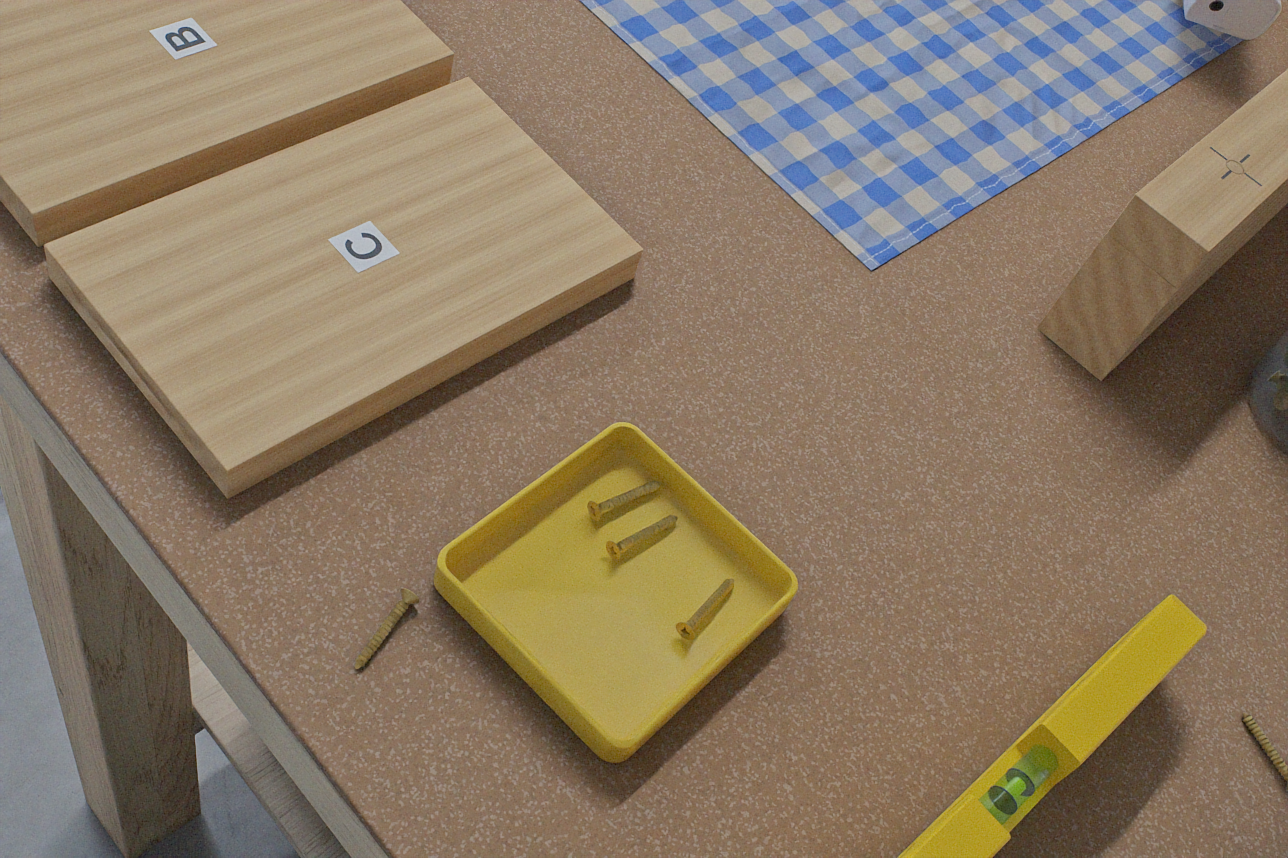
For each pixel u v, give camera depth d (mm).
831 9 735
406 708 450
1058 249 666
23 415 511
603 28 680
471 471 509
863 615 515
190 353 487
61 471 508
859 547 533
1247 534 587
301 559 472
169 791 1185
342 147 563
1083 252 670
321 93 579
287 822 1058
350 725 442
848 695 493
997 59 745
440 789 437
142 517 466
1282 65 816
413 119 583
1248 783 513
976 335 617
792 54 704
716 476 536
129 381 496
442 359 515
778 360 579
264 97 569
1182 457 604
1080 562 555
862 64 713
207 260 513
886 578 527
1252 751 522
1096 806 491
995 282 641
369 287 524
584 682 468
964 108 713
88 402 487
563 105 640
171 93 558
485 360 541
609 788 451
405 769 438
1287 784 512
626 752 446
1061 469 582
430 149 575
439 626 470
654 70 671
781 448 552
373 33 608
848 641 506
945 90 718
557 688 447
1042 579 545
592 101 646
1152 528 575
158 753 1106
